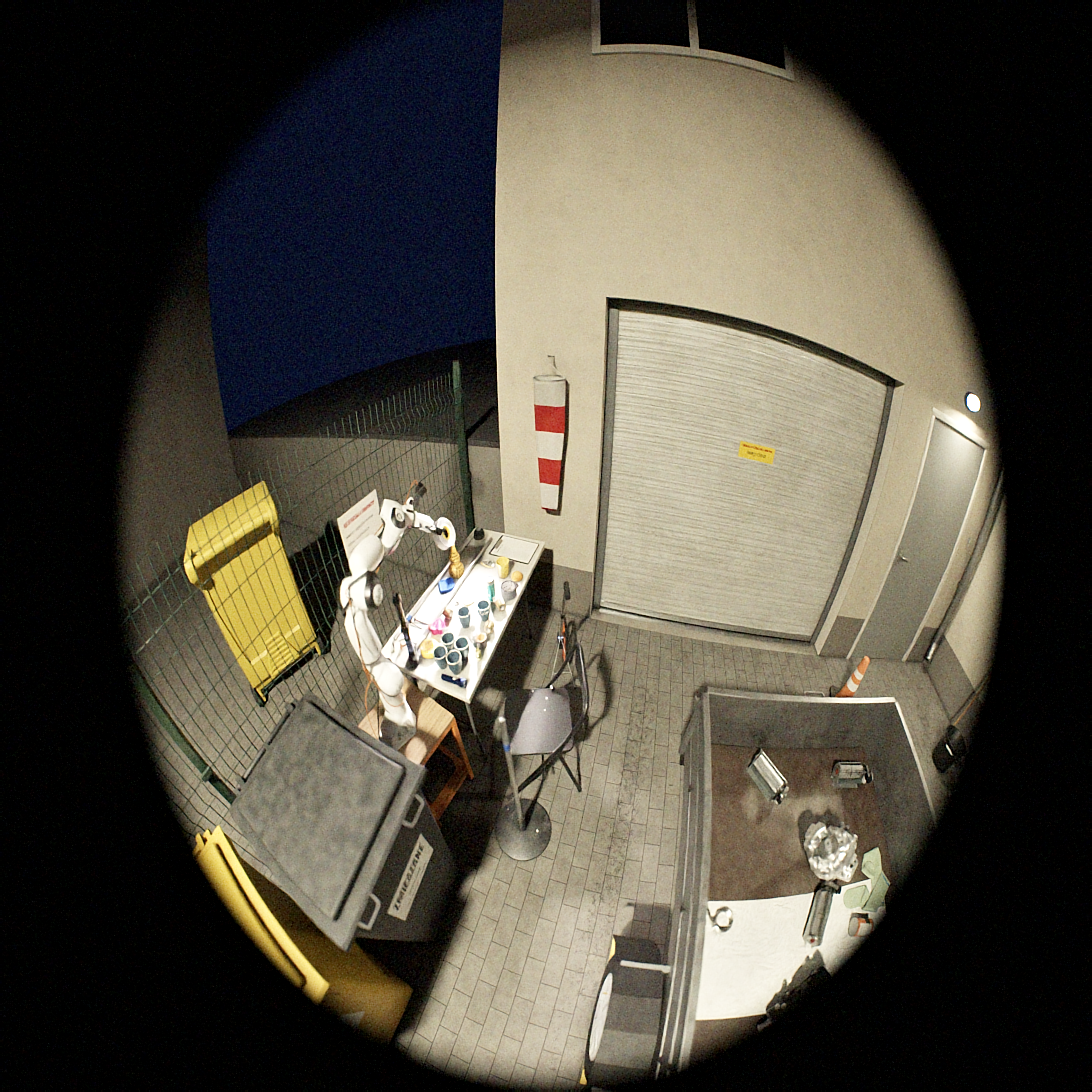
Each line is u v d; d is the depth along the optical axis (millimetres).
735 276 1553
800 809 1031
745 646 2565
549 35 1082
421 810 782
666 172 1406
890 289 1115
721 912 784
